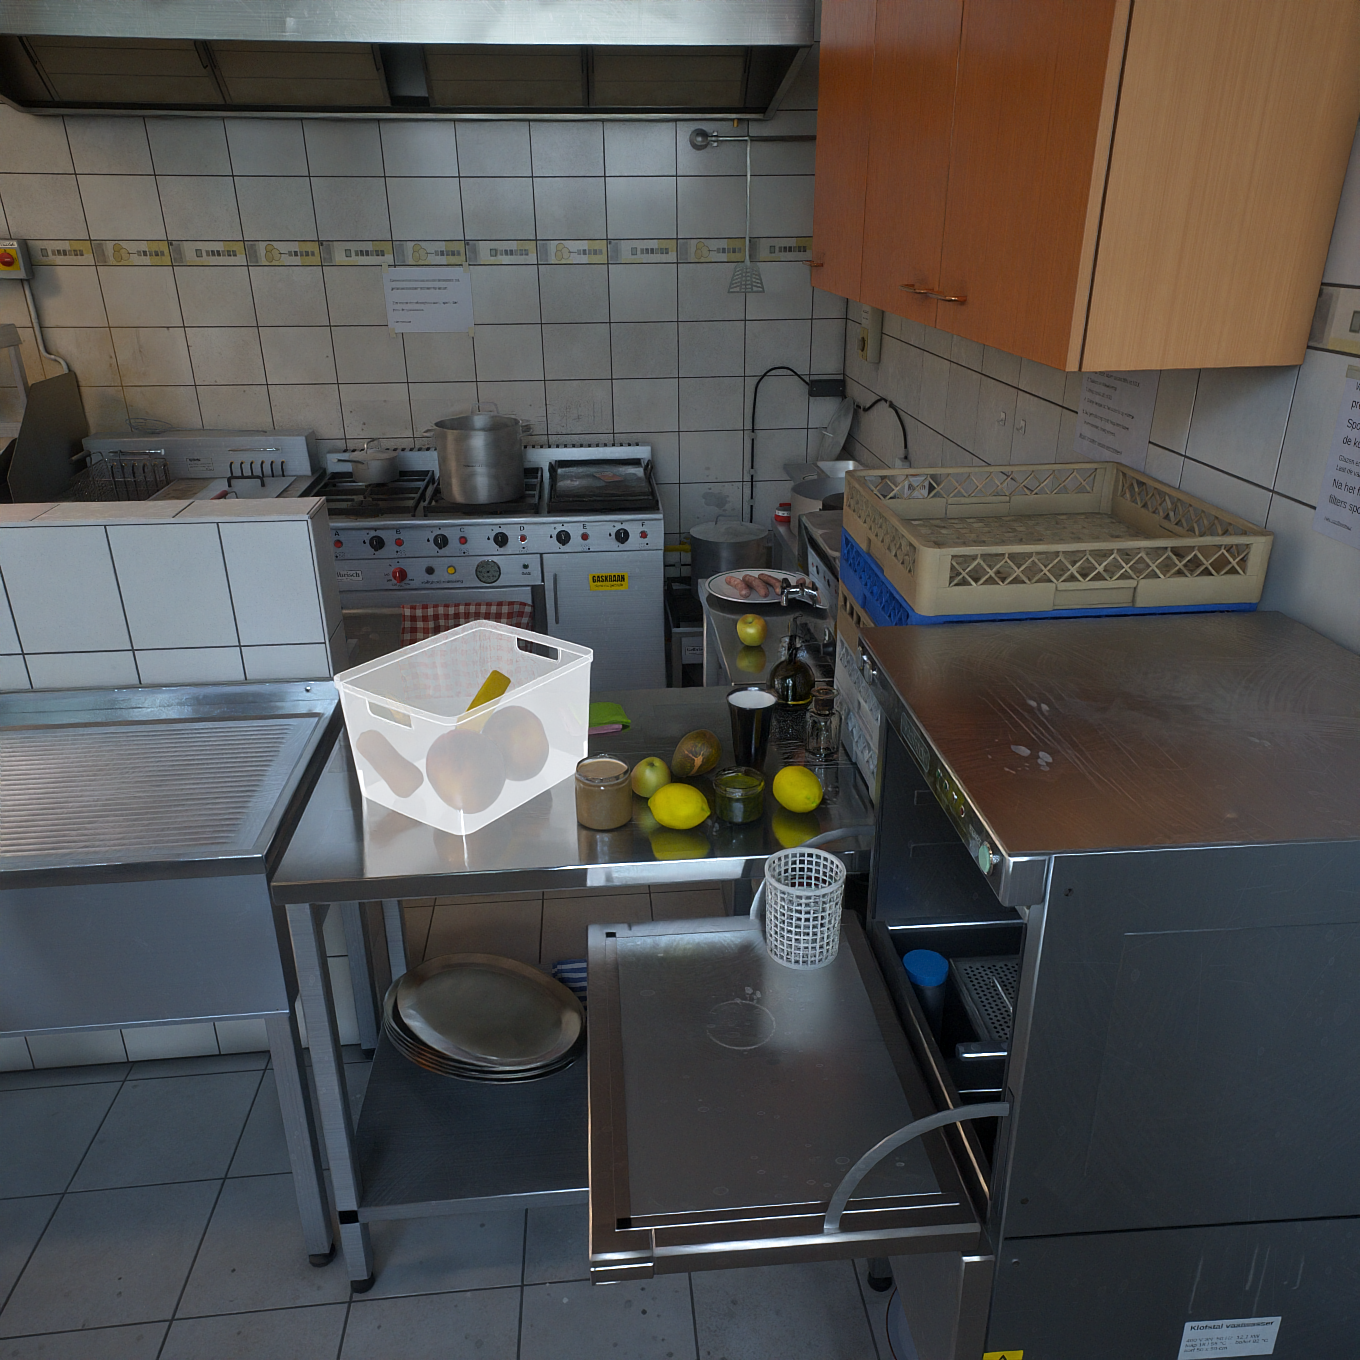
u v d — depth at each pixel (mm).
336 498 3717
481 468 3582
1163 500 1842
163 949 1757
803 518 2588
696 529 4093
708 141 3855
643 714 2188
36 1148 2328
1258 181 1437
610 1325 1944
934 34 2010
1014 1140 1136
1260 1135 1158
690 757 1907
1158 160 1417
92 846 1740
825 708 1961
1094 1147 1145
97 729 2129
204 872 1701
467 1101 2153
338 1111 1844
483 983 2371
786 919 1547
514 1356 1895
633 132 3829
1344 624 1473
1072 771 1138
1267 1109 1144
